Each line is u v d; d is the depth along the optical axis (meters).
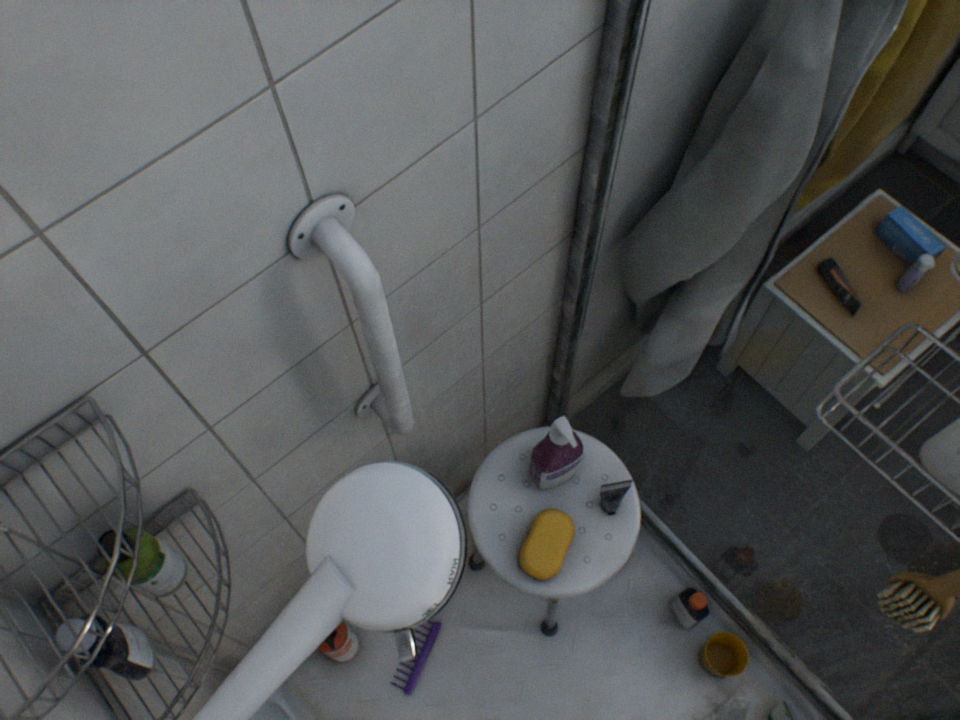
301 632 0.525
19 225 0.654
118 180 0.683
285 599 1.733
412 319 1.207
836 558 2.121
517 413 1.906
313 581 0.521
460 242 1.139
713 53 1.276
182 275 0.812
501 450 1.691
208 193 0.758
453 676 1.955
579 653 1.965
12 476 0.864
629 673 1.947
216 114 0.701
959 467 0.842
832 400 2.000
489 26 0.857
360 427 1.360
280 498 1.349
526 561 1.562
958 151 2.374
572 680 1.945
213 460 1.112
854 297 1.823
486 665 1.961
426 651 1.969
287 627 0.528
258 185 0.793
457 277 1.208
